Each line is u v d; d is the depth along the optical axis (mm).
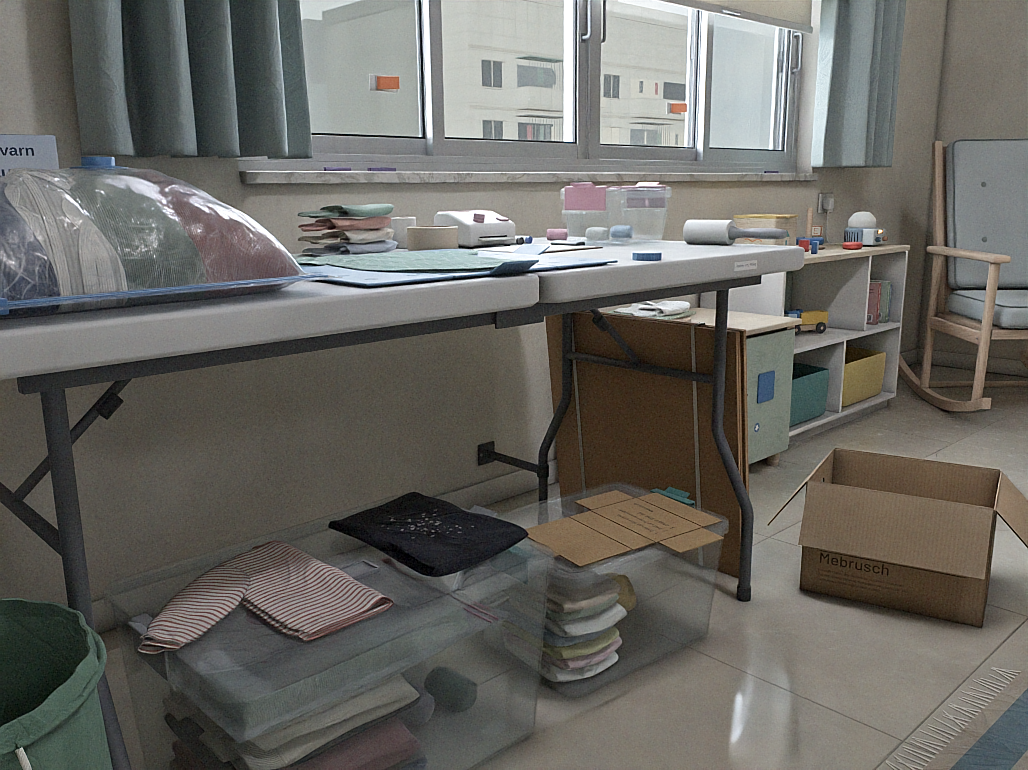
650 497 1791
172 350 921
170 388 1827
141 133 1698
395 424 2242
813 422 3105
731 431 1915
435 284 1167
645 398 2070
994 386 3740
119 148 1526
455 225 1871
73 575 1003
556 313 1407
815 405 3130
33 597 1704
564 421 2295
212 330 947
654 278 1458
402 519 1474
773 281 2834
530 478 2602
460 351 2354
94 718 853
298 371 2027
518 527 1416
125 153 1535
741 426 1916
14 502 1158
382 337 1182
